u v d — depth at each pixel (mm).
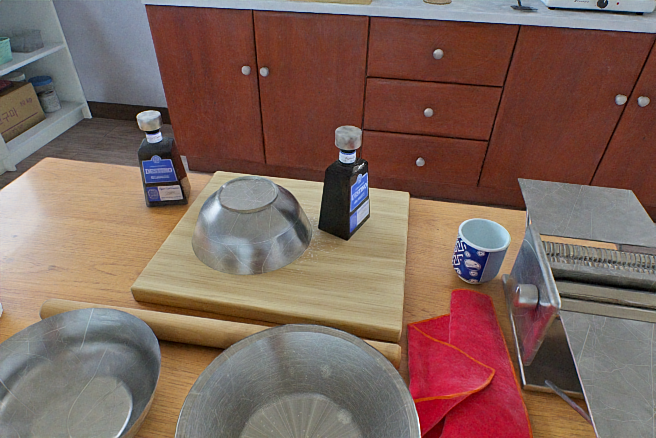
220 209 656
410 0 1528
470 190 1893
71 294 654
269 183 706
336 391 515
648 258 558
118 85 2433
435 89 1584
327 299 615
